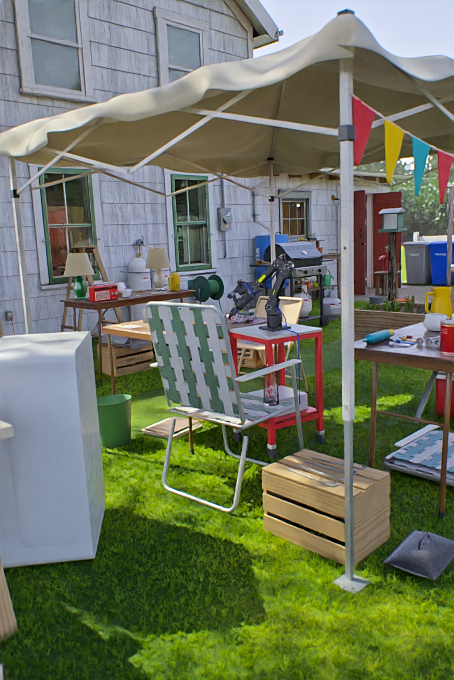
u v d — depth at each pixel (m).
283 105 4.060
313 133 4.248
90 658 1.784
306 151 4.758
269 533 2.454
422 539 2.184
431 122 3.787
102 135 3.733
